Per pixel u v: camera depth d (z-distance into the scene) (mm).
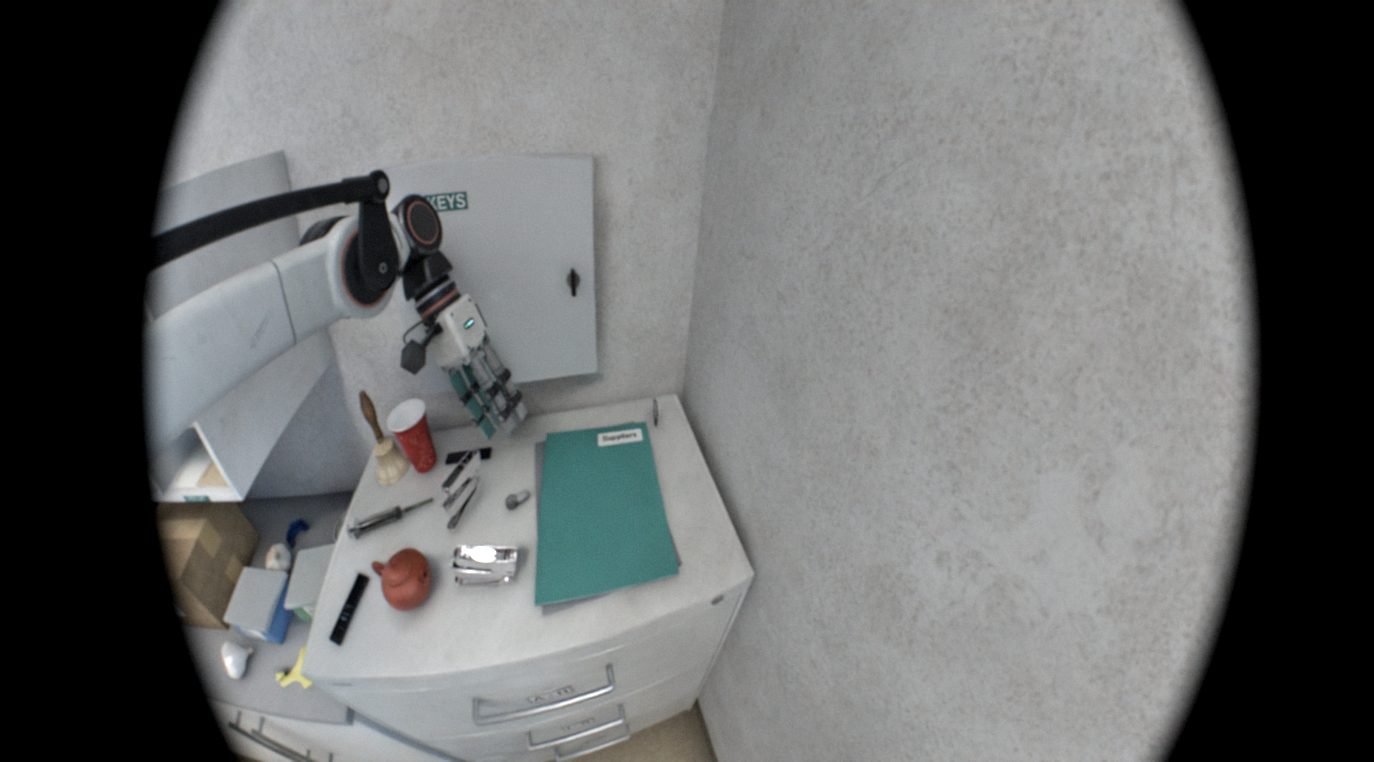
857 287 285
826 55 276
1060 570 121
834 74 271
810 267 345
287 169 245
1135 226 77
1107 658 78
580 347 558
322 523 428
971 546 186
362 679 224
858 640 297
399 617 299
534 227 434
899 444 252
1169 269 61
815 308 344
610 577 426
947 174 187
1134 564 75
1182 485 54
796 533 404
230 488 150
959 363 196
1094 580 98
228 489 147
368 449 510
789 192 365
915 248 223
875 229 258
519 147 436
